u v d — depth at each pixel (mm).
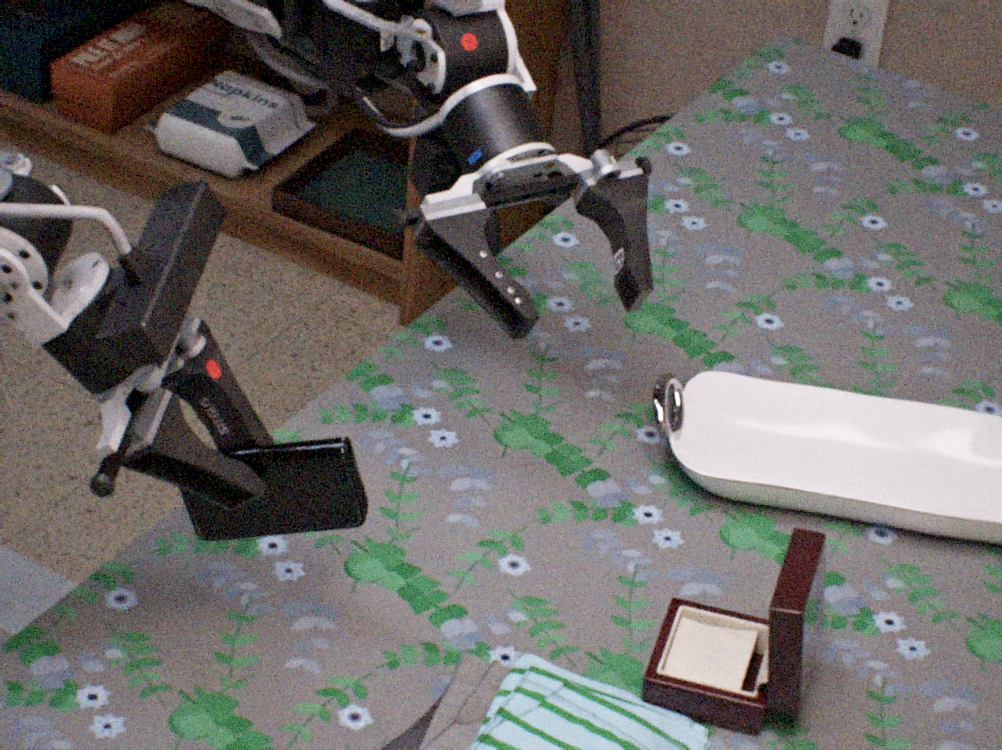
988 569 1610
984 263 1899
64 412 2933
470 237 1548
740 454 1677
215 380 1444
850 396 1699
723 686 1465
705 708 1468
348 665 1493
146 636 1500
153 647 1493
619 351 1771
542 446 1677
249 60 3465
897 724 1489
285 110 3257
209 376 1441
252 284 3172
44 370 2995
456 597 1549
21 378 2979
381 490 1627
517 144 1576
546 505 1627
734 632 1513
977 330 1827
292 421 1678
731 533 1619
